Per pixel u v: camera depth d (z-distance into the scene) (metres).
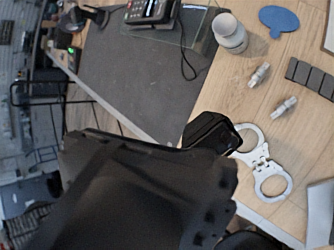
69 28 0.738
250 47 0.302
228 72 0.344
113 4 0.578
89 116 2.505
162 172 0.057
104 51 0.638
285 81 0.269
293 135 0.272
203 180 0.056
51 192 1.763
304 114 0.252
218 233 0.066
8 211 1.800
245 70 0.319
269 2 0.248
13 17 1.652
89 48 0.728
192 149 0.138
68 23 0.675
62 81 1.254
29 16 1.923
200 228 0.061
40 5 1.763
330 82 0.194
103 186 0.056
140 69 0.512
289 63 0.243
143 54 0.496
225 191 0.053
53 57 1.242
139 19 0.327
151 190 0.060
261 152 0.311
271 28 0.256
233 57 0.331
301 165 0.263
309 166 0.251
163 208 0.056
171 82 0.443
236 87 0.338
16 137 2.885
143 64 0.501
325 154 0.226
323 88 0.206
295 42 0.238
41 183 2.820
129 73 0.548
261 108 0.310
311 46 0.217
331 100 0.200
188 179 0.055
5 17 1.507
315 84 0.216
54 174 1.971
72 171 0.068
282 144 0.288
